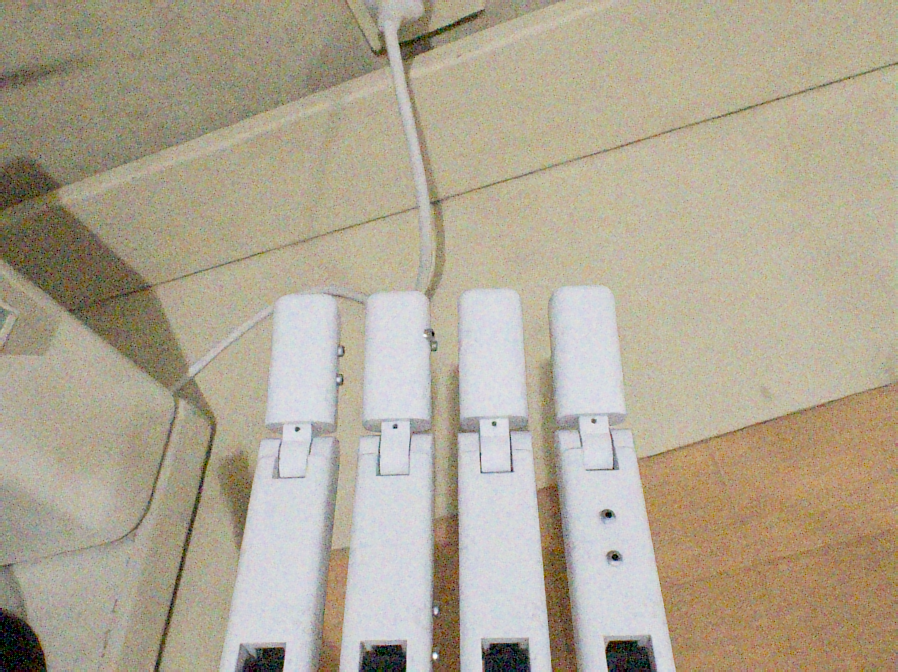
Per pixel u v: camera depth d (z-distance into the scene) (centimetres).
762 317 32.5
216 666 32.9
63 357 33.0
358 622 12.3
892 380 28.6
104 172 48.2
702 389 31.6
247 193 46.9
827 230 33.9
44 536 34.1
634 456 14.2
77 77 44.9
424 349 15.3
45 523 33.1
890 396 27.8
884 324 30.1
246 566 13.0
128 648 32.2
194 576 36.5
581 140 42.7
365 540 13.2
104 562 34.8
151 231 49.9
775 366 30.9
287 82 44.6
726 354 32.1
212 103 46.0
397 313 15.4
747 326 32.6
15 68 44.6
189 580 36.5
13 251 52.0
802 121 38.6
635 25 37.1
